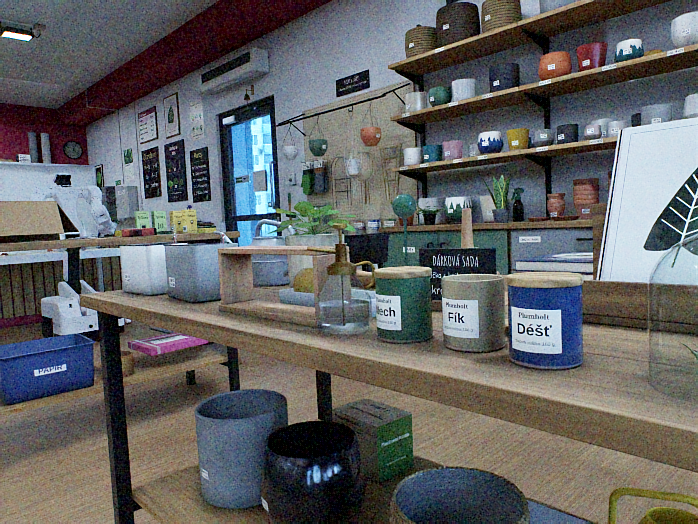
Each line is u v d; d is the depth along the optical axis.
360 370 0.624
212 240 2.744
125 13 4.647
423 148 3.182
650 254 0.725
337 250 0.756
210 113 5.498
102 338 1.378
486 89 3.146
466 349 0.617
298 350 0.710
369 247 1.541
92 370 2.325
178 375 3.302
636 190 0.766
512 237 2.603
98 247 5.539
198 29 4.752
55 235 2.247
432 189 3.499
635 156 0.783
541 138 2.635
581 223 2.340
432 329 0.701
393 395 2.739
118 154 7.425
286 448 1.304
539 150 2.598
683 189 0.722
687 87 2.404
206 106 5.545
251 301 1.039
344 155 4.053
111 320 1.380
